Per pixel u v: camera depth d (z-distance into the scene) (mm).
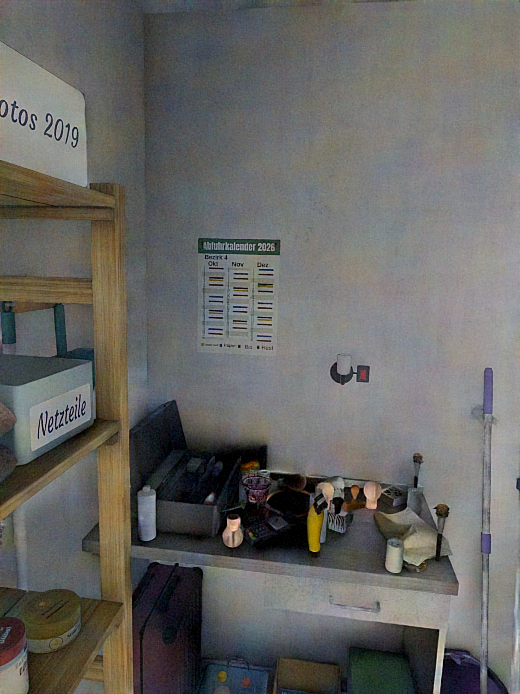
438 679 1358
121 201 725
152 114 1719
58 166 585
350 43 1588
